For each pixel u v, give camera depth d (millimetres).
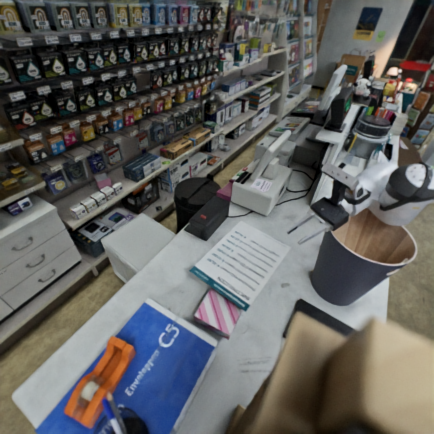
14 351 1570
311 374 196
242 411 553
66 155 1762
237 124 3258
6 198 1284
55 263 1645
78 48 1367
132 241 1763
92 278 1996
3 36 1243
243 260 780
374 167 666
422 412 121
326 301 813
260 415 175
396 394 126
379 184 638
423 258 2318
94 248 1908
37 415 563
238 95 3012
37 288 1599
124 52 1632
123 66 1840
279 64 4166
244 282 720
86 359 653
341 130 1022
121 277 1964
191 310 769
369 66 1623
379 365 136
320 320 749
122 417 473
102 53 1468
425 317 1872
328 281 749
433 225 2684
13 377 1465
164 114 2473
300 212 1155
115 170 2173
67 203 1807
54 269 1652
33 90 1441
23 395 590
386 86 2802
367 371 134
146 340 602
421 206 554
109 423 483
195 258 923
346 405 139
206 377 635
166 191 2662
